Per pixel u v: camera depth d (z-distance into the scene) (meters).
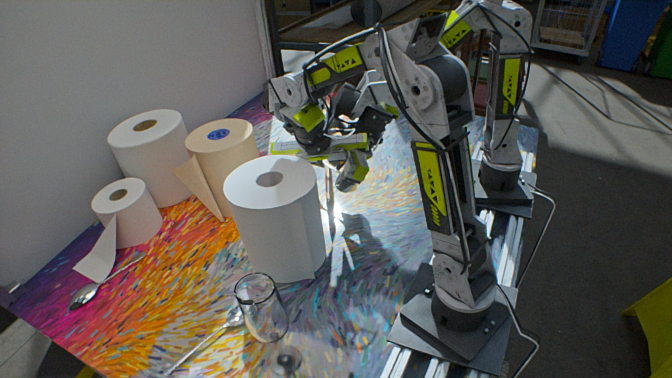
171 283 0.751
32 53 0.644
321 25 1.863
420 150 0.438
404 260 0.775
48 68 0.678
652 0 3.244
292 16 3.507
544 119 2.938
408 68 0.380
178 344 0.651
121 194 0.816
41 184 0.740
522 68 3.070
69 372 1.497
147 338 0.660
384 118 0.712
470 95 0.411
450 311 0.567
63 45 0.689
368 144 0.720
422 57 0.431
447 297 0.565
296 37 1.750
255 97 1.364
